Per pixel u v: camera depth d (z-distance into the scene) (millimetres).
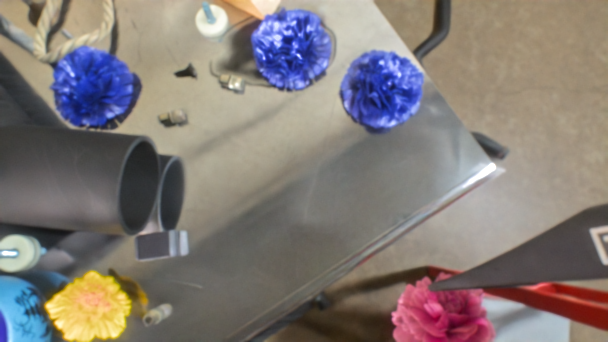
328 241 441
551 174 1352
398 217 444
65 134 380
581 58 1424
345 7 491
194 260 439
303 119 466
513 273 247
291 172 455
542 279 233
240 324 426
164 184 454
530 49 1433
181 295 433
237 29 486
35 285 437
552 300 644
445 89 1411
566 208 1331
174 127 466
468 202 1339
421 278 1297
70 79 447
